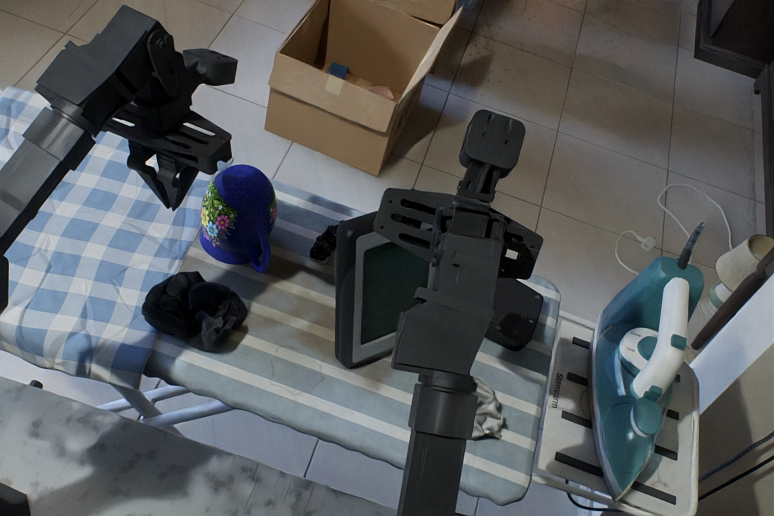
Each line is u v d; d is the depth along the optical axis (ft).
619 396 3.777
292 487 3.813
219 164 4.189
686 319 3.546
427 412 2.119
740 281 7.864
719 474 5.587
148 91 2.721
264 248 3.584
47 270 3.593
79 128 2.511
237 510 3.695
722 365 5.152
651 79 10.898
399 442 3.440
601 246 8.759
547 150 9.556
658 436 3.789
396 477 6.617
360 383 3.575
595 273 8.494
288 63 8.028
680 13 12.103
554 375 3.875
